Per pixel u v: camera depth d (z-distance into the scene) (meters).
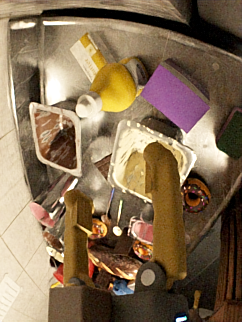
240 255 0.587
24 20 0.330
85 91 0.461
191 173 0.483
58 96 0.498
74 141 0.565
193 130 0.418
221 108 0.364
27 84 0.452
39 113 0.447
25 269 0.752
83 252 0.154
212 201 0.507
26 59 0.406
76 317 0.069
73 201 0.178
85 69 0.384
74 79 0.451
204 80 0.347
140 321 0.073
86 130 0.479
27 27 0.352
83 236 0.165
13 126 0.479
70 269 0.137
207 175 0.468
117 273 0.808
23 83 0.435
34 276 0.858
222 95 0.348
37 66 0.458
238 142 0.358
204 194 0.460
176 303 0.086
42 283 0.979
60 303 0.079
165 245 0.104
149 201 0.450
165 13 0.211
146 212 0.537
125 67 0.305
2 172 0.489
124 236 0.680
